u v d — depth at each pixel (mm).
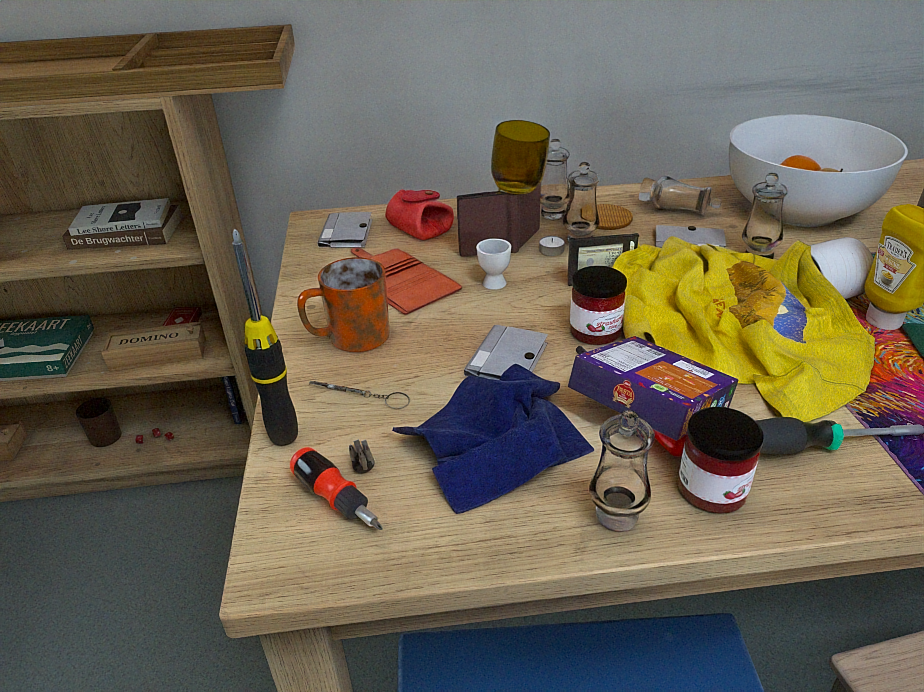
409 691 868
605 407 815
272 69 1251
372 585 635
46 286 1747
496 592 636
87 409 1786
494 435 770
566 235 1153
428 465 751
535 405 753
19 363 1570
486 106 1633
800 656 1364
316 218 1237
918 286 863
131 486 1777
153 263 1442
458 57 1566
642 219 1188
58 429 1843
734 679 866
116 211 1515
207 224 1412
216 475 1788
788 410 779
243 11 1468
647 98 1666
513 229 1089
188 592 1528
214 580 1550
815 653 1368
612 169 1755
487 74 1594
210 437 1797
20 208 1633
